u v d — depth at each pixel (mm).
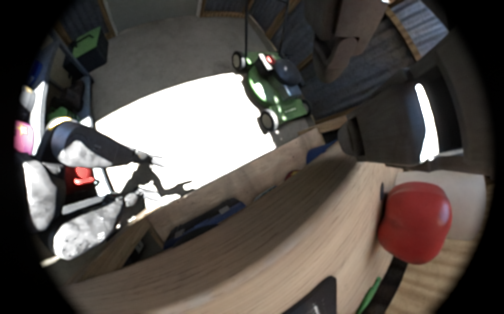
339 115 954
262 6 951
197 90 860
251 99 1042
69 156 93
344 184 58
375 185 79
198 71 871
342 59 51
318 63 66
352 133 56
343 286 58
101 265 107
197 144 836
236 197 666
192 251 53
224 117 932
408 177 113
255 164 730
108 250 158
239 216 75
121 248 209
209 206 603
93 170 431
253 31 1158
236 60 917
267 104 989
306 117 1258
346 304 66
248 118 1013
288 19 861
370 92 706
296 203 63
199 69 875
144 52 669
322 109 1160
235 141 951
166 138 749
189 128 821
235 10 1018
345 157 85
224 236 59
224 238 57
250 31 1140
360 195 64
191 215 560
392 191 88
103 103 533
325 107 1118
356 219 61
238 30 1073
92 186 408
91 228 135
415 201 52
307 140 923
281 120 992
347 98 893
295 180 92
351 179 60
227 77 970
